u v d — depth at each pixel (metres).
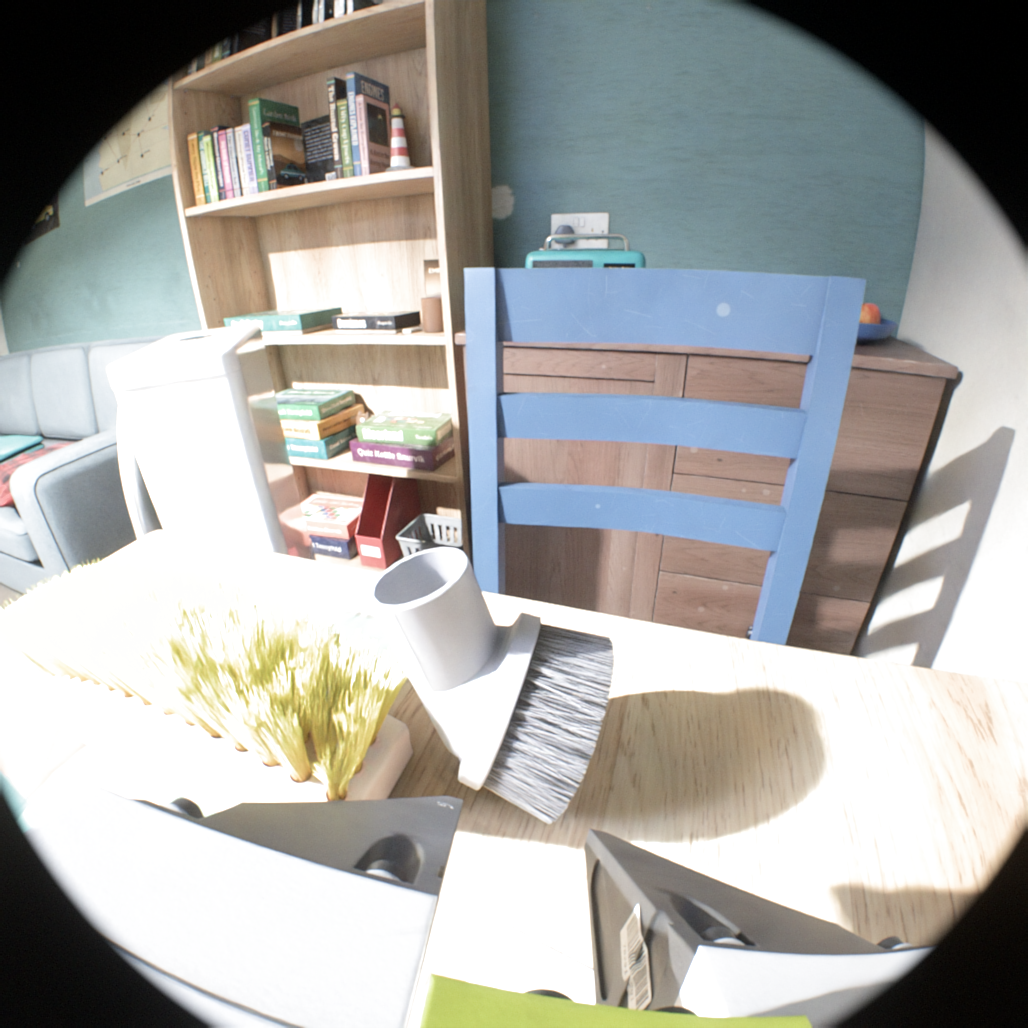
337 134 1.041
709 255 1.157
